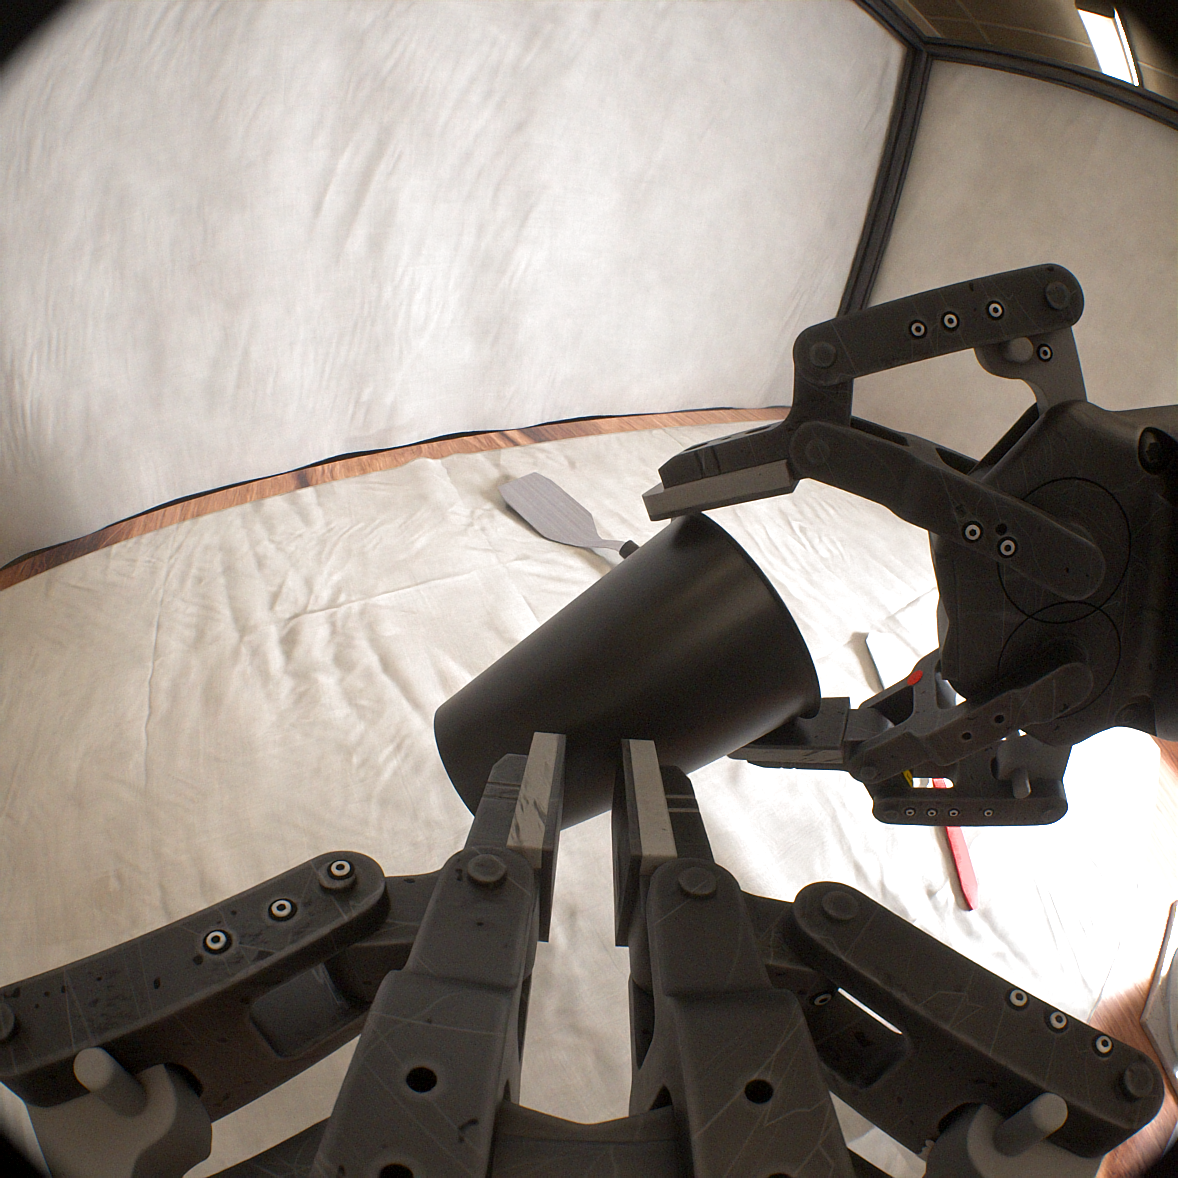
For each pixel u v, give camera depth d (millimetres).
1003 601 78
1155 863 265
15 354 242
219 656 352
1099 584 59
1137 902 237
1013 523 67
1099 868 276
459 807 305
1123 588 61
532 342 625
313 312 461
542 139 423
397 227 436
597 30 329
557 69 357
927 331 65
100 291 285
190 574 413
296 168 330
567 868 285
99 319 303
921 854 304
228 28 162
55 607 340
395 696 359
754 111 477
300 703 338
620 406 789
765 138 519
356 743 324
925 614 525
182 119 216
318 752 313
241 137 267
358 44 253
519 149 426
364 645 389
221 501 507
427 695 365
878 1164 131
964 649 87
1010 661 82
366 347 524
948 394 743
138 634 347
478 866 54
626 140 470
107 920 177
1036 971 216
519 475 612
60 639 316
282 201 347
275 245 377
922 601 543
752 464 100
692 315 716
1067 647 71
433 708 357
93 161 181
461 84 339
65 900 170
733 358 834
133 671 319
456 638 410
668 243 608
